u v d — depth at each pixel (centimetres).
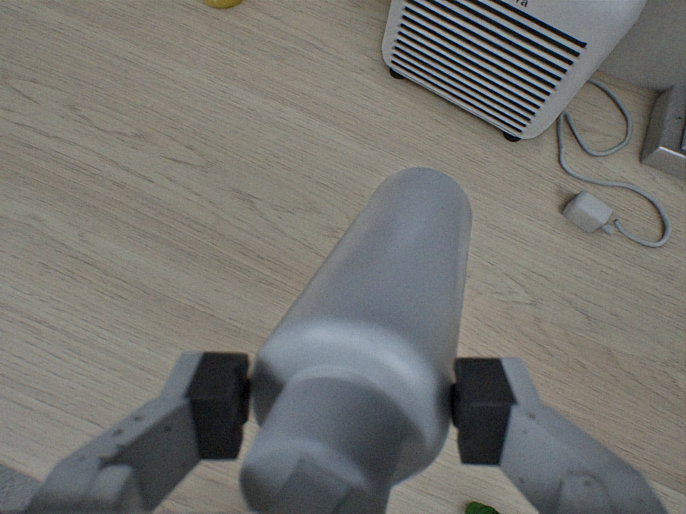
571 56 45.4
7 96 56.1
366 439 9.7
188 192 54.3
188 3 63.2
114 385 46.8
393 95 61.4
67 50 59.0
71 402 45.9
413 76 58.0
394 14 53.0
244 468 9.8
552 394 50.5
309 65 61.7
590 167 60.6
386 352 10.8
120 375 47.1
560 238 56.8
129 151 55.3
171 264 51.3
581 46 44.3
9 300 48.5
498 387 10.4
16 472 108.7
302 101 59.8
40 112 55.8
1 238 50.5
